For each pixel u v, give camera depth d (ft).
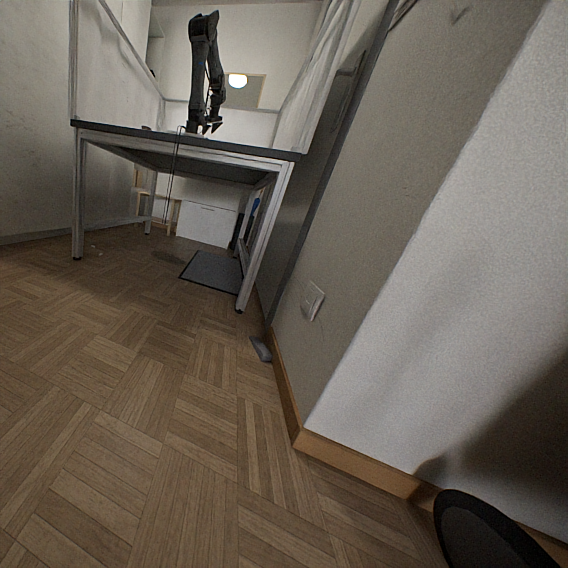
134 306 2.428
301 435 1.247
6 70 2.640
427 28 1.131
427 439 1.066
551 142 0.699
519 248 0.786
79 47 2.625
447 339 0.930
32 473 0.955
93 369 1.531
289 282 2.175
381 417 1.110
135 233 6.042
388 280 0.947
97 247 4.167
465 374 0.943
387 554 0.940
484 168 0.762
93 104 3.076
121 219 4.433
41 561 0.748
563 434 0.888
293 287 2.031
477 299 0.862
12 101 2.791
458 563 0.887
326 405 1.190
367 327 1.019
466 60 0.851
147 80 4.340
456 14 0.963
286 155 2.118
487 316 0.866
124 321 2.130
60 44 3.209
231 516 0.954
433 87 0.982
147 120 4.701
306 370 1.412
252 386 1.678
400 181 1.030
